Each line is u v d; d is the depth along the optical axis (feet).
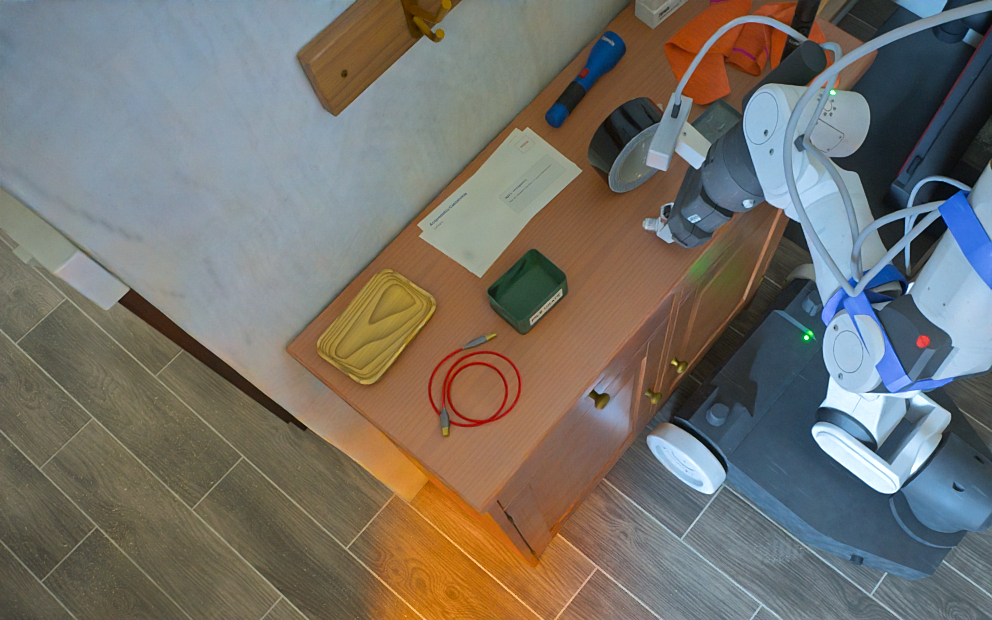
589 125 3.466
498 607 5.544
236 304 2.783
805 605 5.505
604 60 3.442
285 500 5.820
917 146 5.729
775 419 5.354
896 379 2.022
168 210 2.282
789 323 5.495
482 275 3.245
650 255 3.258
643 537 5.678
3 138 1.774
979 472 4.583
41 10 1.663
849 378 2.171
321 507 5.797
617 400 4.126
